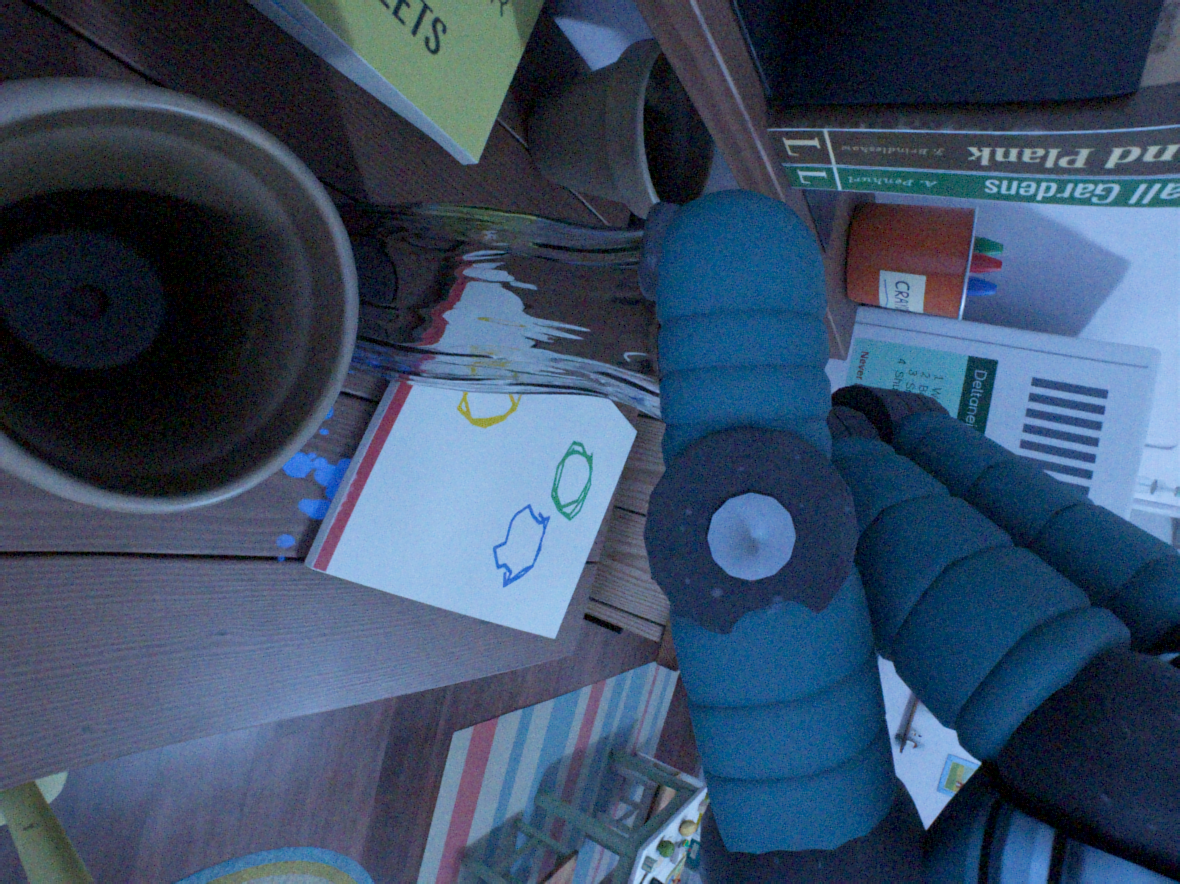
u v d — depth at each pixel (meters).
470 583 0.418
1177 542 2.076
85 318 0.193
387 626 0.368
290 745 1.169
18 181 0.136
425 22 0.263
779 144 0.236
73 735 0.220
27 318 0.179
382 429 0.324
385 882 1.514
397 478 0.341
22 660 0.201
